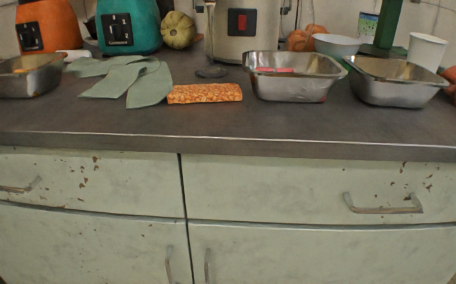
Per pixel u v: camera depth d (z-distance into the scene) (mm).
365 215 363
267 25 497
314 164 319
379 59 422
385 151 289
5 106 373
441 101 399
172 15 598
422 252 409
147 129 307
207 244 418
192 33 620
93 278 514
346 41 536
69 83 451
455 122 334
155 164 335
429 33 747
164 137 297
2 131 308
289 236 396
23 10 540
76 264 490
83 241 442
